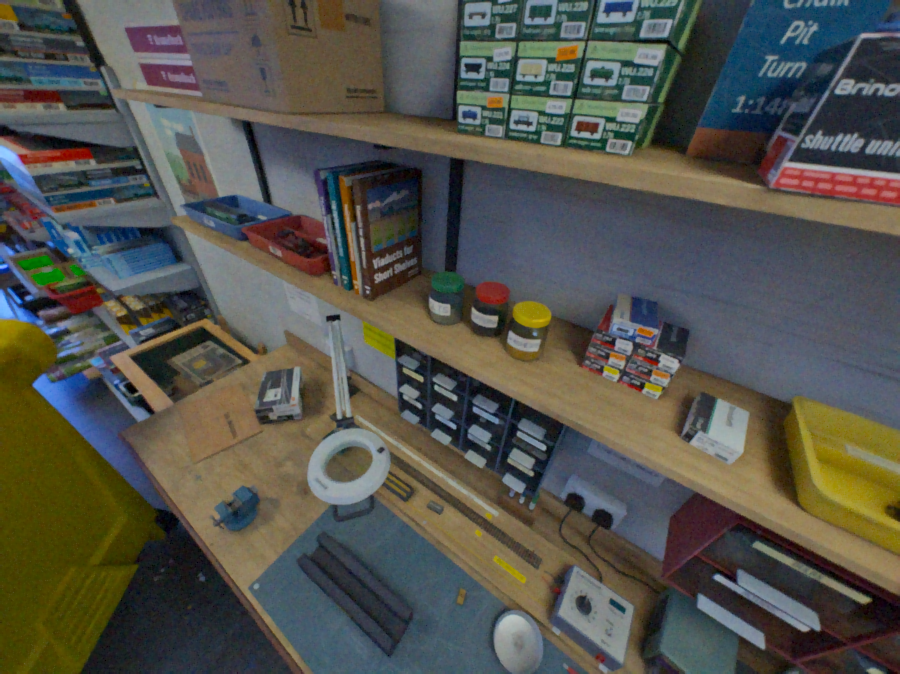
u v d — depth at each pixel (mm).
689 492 705
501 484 1061
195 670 1291
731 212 455
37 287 2034
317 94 545
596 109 340
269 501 980
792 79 308
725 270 489
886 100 203
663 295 553
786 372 505
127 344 1858
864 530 351
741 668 732
